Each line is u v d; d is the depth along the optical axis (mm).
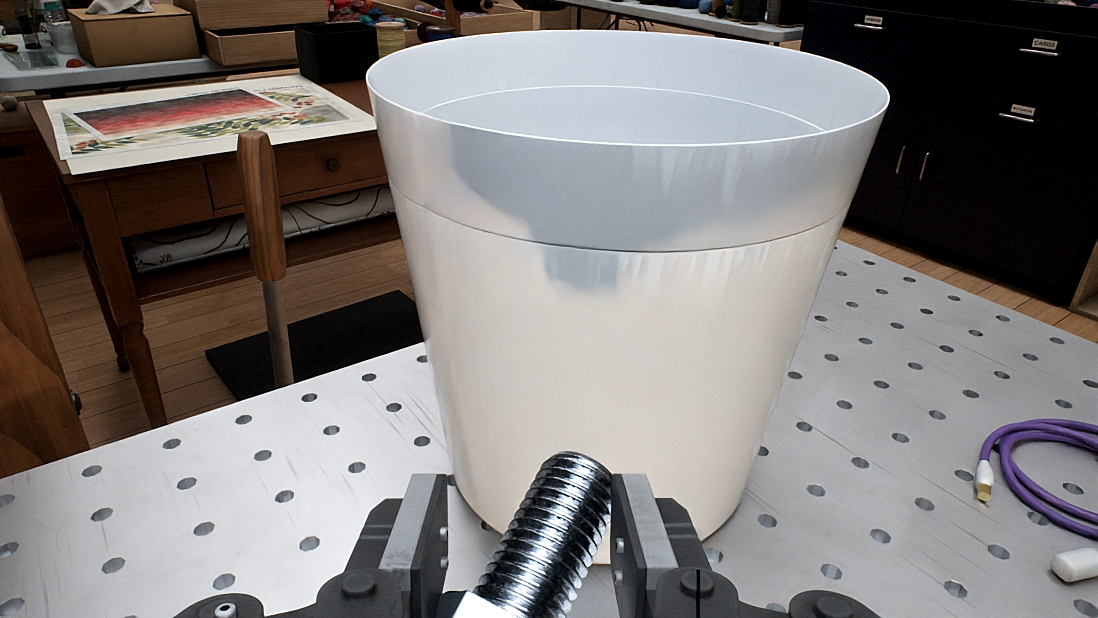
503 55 523
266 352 2174
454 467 489
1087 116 2333
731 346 365
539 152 301
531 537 148
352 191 1951
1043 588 448
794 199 325
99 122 1632
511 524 154
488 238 337
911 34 2694
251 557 456
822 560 462
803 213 335
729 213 315
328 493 505
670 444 394
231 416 576
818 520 492
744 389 392
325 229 1842
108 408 1964
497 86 528
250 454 538
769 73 497
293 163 1622
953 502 510
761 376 396
